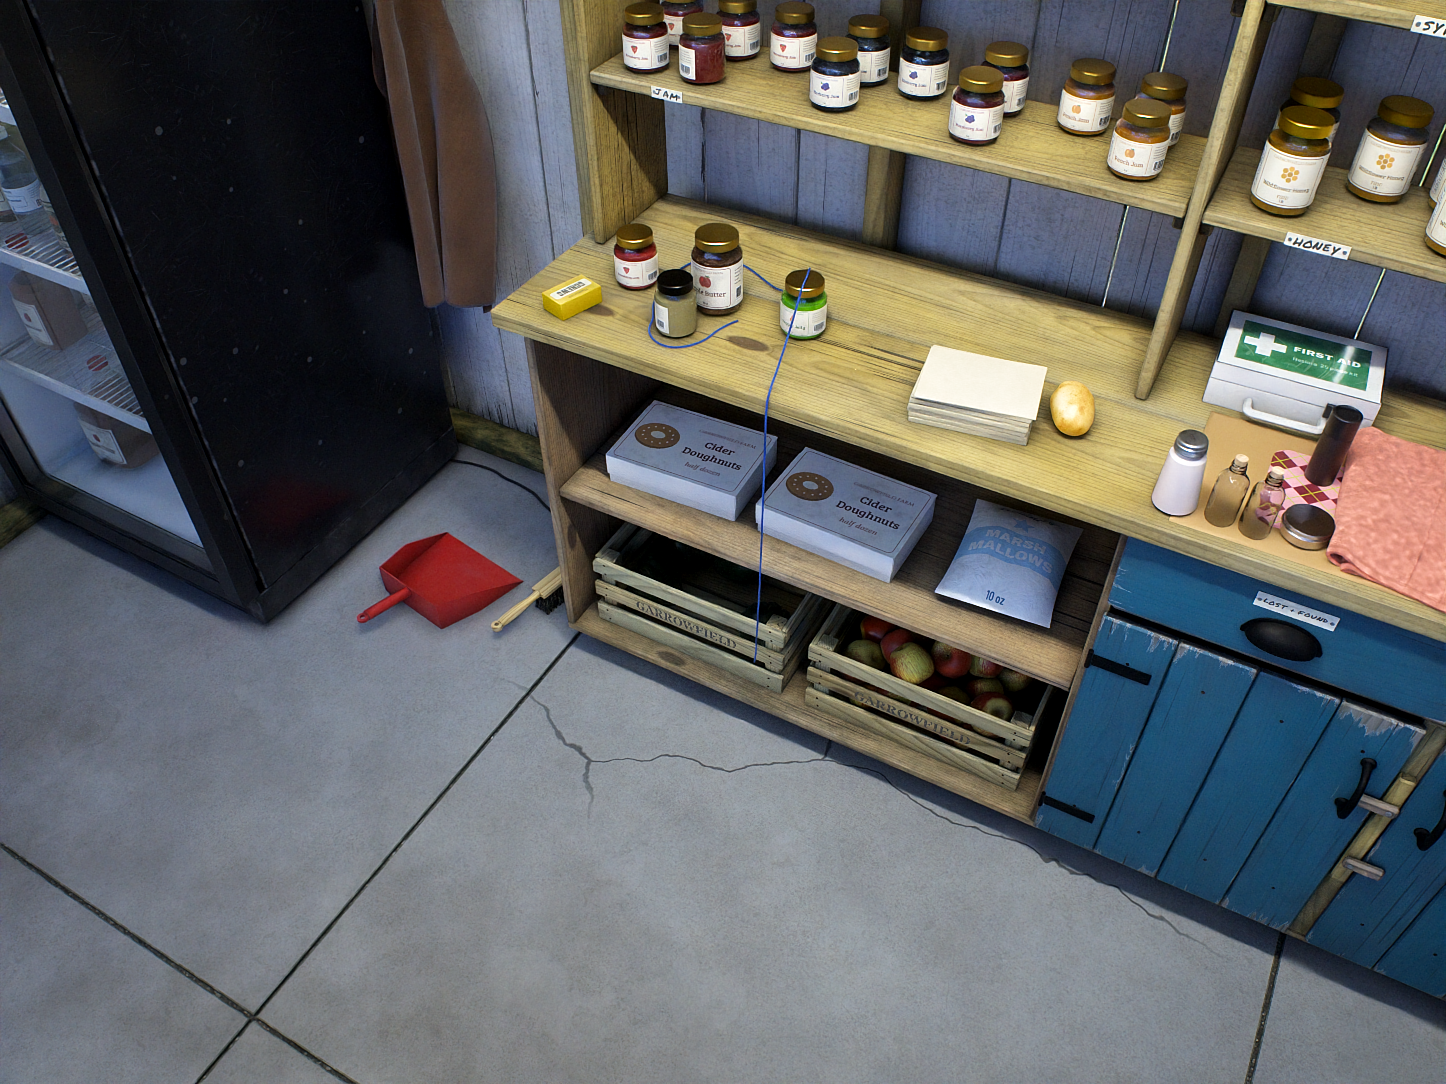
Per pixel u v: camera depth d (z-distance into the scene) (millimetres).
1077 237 1843
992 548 1869
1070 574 1921
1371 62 1479
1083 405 1534
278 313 2178
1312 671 1473
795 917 1984
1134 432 1572
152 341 1944
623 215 1967
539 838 2100
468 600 2468
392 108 2067
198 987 1895
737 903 2004
